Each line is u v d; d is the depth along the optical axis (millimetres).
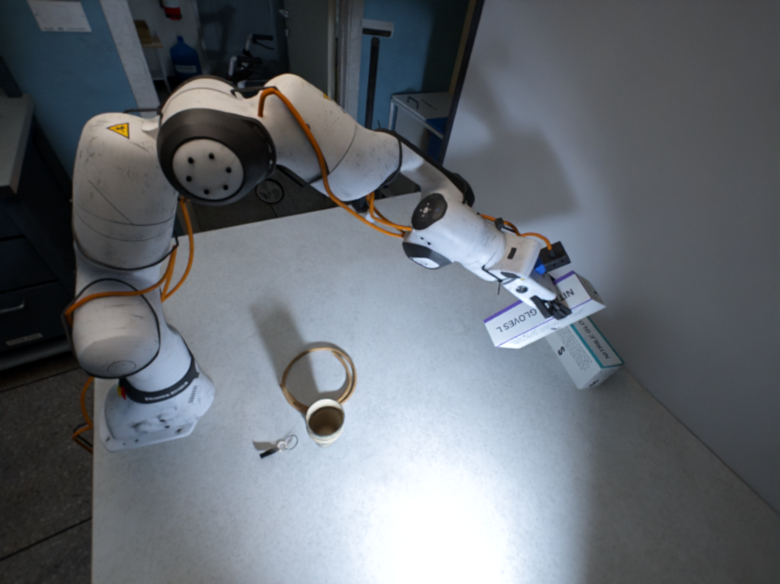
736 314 757
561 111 979
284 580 606
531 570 658
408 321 1040
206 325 944
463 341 1014
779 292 689
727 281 755
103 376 495
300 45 2334
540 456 809
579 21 877
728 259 744
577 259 1056
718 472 835
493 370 957
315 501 693
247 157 381
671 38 731
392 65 1998
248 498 682
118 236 438
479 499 731
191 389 730
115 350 474
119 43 1377
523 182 1154
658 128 792
